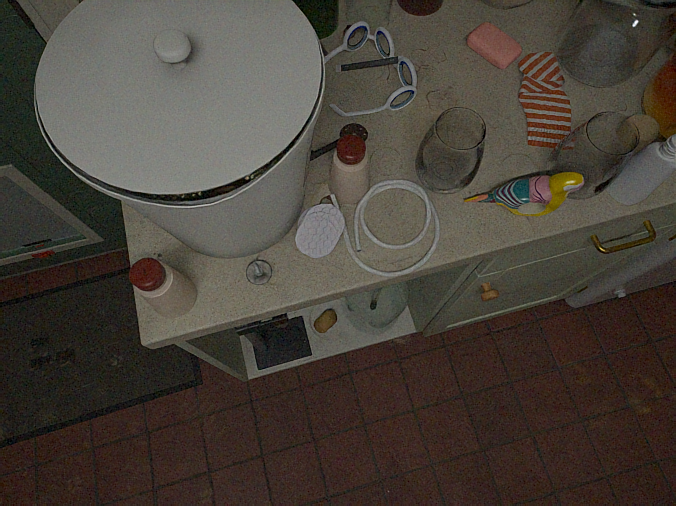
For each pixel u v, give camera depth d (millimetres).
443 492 1400
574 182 626
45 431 1454
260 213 543
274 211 570
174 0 506
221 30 492
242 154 447
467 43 811
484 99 782
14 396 1485
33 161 1141
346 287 673
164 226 556
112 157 445
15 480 1412
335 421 1465
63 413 1468
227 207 481
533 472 1418
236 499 1392
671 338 1554
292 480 1409
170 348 1534
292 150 454
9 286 1611
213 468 1420
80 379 1502
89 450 1440
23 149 1097
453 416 1471
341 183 671
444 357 1531
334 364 1522
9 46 859
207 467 1422
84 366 1515
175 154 444
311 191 725
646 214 740
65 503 1392
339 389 1496
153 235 700
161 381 1499
